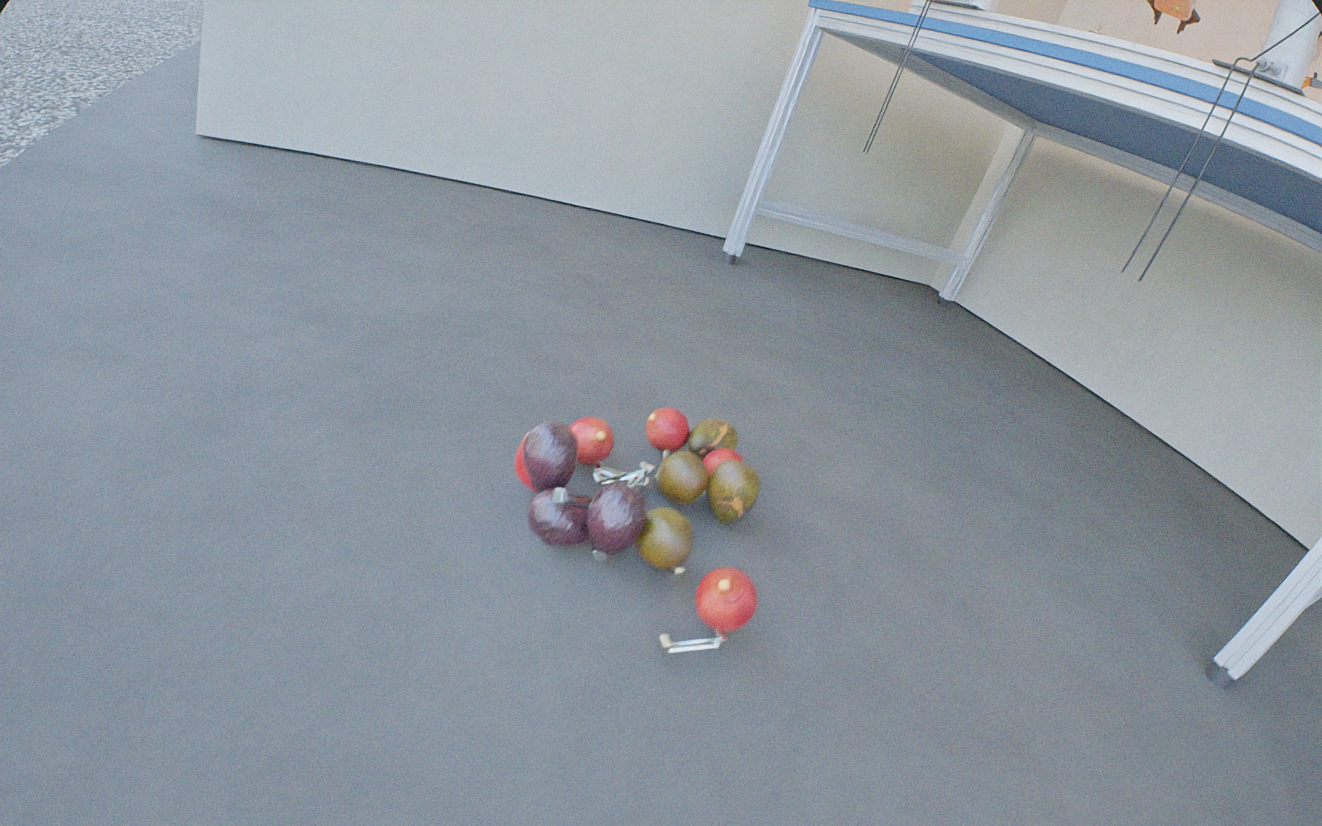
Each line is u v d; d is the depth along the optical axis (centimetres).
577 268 177.8
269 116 181.7
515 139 212.6
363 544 73.7
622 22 203.5
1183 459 215.7
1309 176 92.9
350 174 188.1
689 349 153.8
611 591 79.8
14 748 42.5
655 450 110.7
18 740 43.2
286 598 64.3
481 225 183.6
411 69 189.4
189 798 45.8
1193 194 205.6
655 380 133.8
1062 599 111.0
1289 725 98.4
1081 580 119.0
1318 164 90.0
